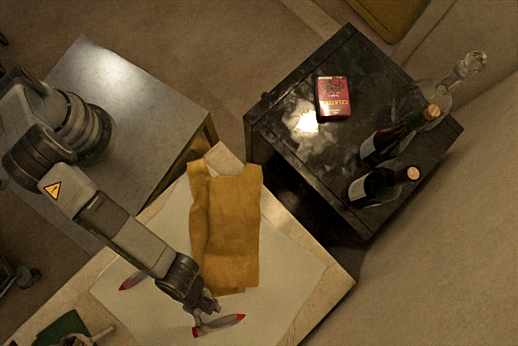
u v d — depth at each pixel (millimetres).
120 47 1850
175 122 1010
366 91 893
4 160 399
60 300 712
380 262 749
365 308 616
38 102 575
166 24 1884
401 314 493
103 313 708
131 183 968
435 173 952
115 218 449
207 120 1047
